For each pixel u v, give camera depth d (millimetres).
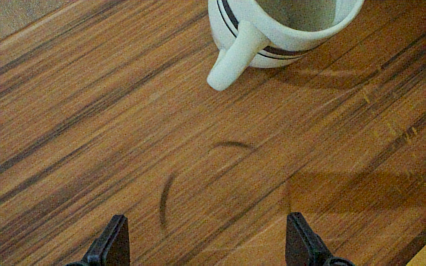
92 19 221
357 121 265
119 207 221
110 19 223
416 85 280
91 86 219
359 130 265
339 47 264
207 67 238
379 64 272
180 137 232
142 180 225
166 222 228
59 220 212
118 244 149
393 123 273
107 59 222
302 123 254
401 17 278
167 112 230
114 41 224
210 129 237
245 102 244
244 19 164
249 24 162
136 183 224
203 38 238
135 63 226
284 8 245
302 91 255
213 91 238
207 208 235
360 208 263
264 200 245
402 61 277
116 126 222
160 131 229
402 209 273
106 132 221
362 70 268
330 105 260
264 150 246
